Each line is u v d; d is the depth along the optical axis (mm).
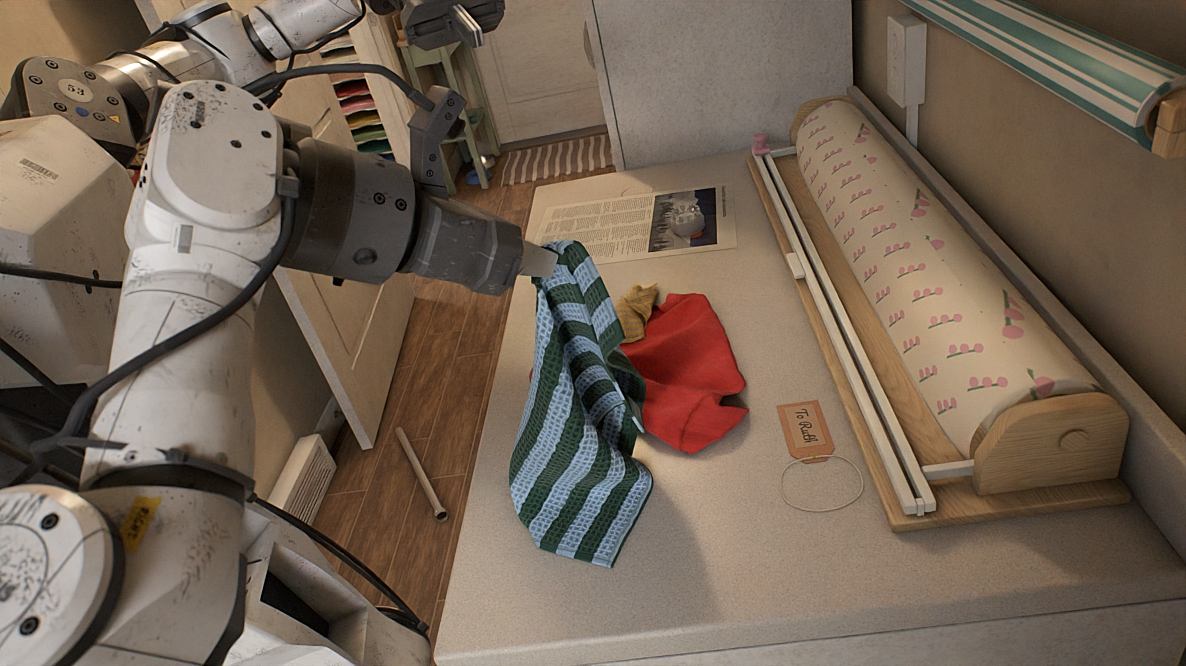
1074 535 603
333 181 468
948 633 602
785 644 612
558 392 651
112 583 282
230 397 363
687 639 609
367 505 2140
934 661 623
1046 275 790
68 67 734
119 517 306
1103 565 577
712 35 1323
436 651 633
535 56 4284
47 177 569
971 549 612
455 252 523
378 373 2518
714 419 774
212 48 933
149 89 823
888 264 862
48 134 611
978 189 931
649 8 1299
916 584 596
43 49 1520
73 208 570
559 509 734
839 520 662
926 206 891
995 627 597
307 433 2291
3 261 496
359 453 2346
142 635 300
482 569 696
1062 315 709
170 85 465
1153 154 583
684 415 775
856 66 1399
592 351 673
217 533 331
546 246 608
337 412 2455
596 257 1164
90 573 274
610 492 739
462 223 520
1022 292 769
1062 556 590
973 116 910
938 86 1008
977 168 924
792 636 605
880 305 870
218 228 389
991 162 880
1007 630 599
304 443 2211
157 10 1634
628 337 936
